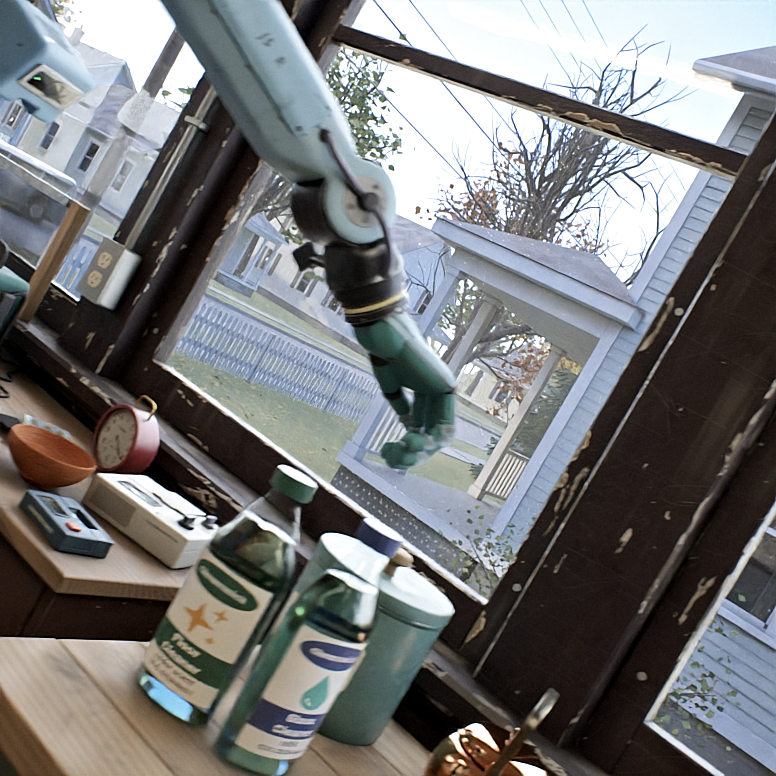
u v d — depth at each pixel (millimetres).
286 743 854
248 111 729
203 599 871
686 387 1144
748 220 1154
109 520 1256
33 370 1759
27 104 932
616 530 1146
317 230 782
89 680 855
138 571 1162
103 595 1096
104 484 1265
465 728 968
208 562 879
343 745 1010
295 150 741
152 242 1713
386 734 1099
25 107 932
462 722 1126
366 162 765
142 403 1686
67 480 1237
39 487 1252
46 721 760
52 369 1679
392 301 803
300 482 869
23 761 736
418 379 850
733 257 1152
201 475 1441
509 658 1177
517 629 1181
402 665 1019
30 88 886
